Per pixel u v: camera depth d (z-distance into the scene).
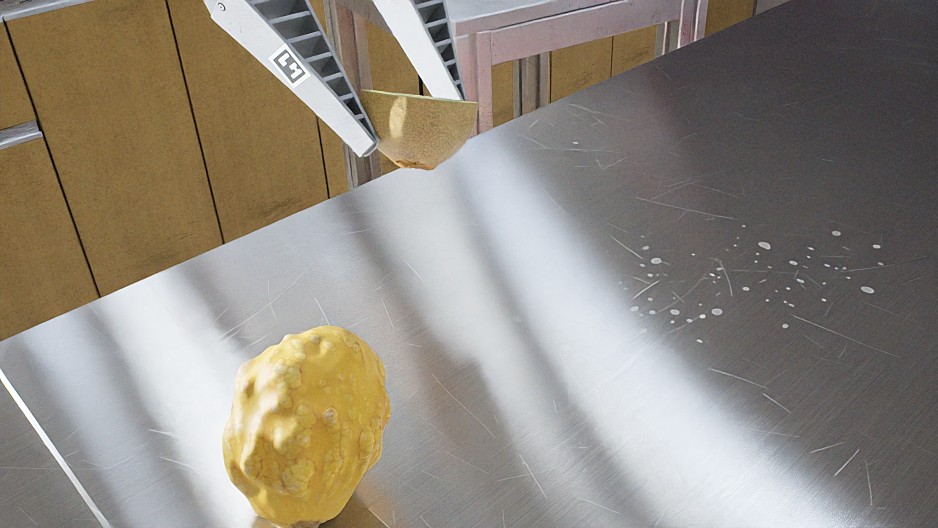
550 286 0.460
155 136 1.832
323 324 0.439
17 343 0.436
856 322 0.423
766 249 0.481
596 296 0.450
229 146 1.966
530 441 0.364
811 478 0.340
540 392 0.389
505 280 0.466
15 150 1.644
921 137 0.592
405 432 0.371
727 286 0.453
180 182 1.916
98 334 0.440
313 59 0.401
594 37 0.891
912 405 0.372
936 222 0.498
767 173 0.557
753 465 0.347
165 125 1.838
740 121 0.627
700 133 0.612
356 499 0.341
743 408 0.375
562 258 0.482
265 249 0.503
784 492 0.335
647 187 0.548
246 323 0.443
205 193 1.971
